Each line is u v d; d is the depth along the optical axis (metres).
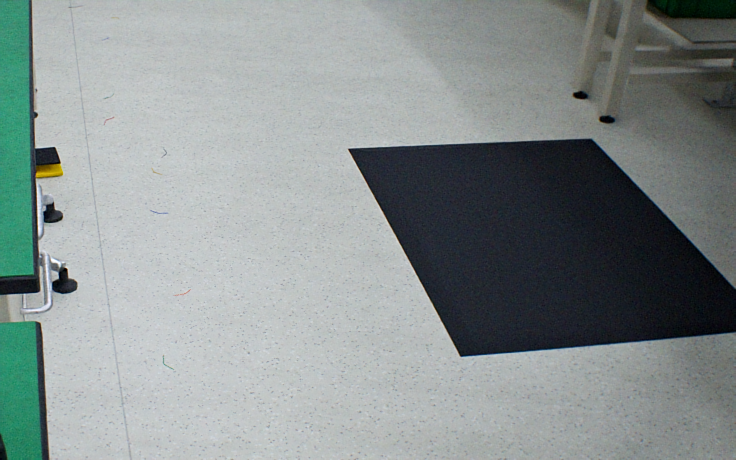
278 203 2.440
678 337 1.976
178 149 2.679
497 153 2.643
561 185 2.497
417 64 3.178
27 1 1.686
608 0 2.765
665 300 2.072
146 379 1.885
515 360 1.925
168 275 2.180
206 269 2.200
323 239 2.303
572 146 2.679
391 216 2.382
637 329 1.989
